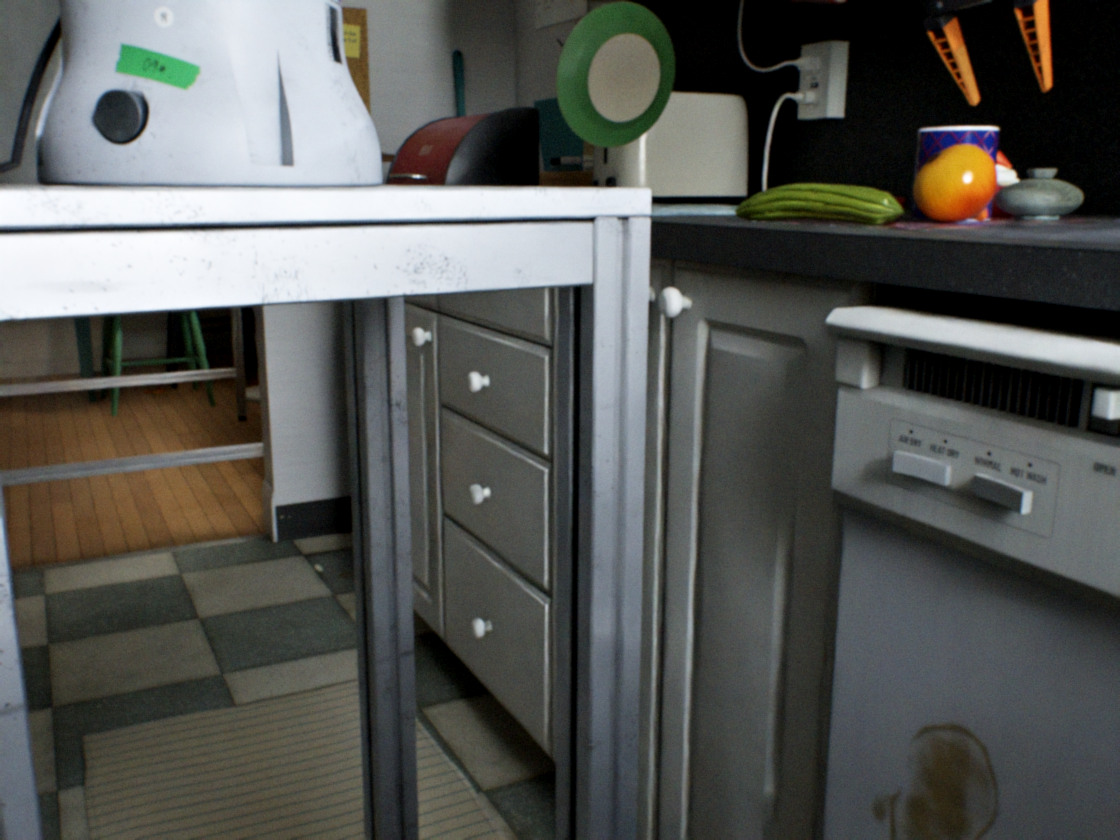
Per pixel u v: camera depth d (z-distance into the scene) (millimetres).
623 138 1574
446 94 2809
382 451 908
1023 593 752
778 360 1005
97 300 453
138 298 462
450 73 2803
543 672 1575
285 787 1689
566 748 687
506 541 1655
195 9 553
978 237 807
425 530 2014
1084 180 1373
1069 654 722
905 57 1624
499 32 2840
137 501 3206
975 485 752
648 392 1223
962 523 773
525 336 1525
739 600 1100
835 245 890
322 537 2886
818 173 1824
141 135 547
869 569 891
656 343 1197
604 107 1518
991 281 750
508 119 1917
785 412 1003
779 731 1070
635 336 620
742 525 1082
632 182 1798
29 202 429
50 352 5267
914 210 1148
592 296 601
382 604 937
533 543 1562
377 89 2726
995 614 776
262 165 581
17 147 590
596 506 628
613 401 620
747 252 999
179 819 1602
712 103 1825
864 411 854
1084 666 713
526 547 1587
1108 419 676
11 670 460
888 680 884
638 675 674
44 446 3865
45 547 2804
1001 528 742
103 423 4232
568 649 670
